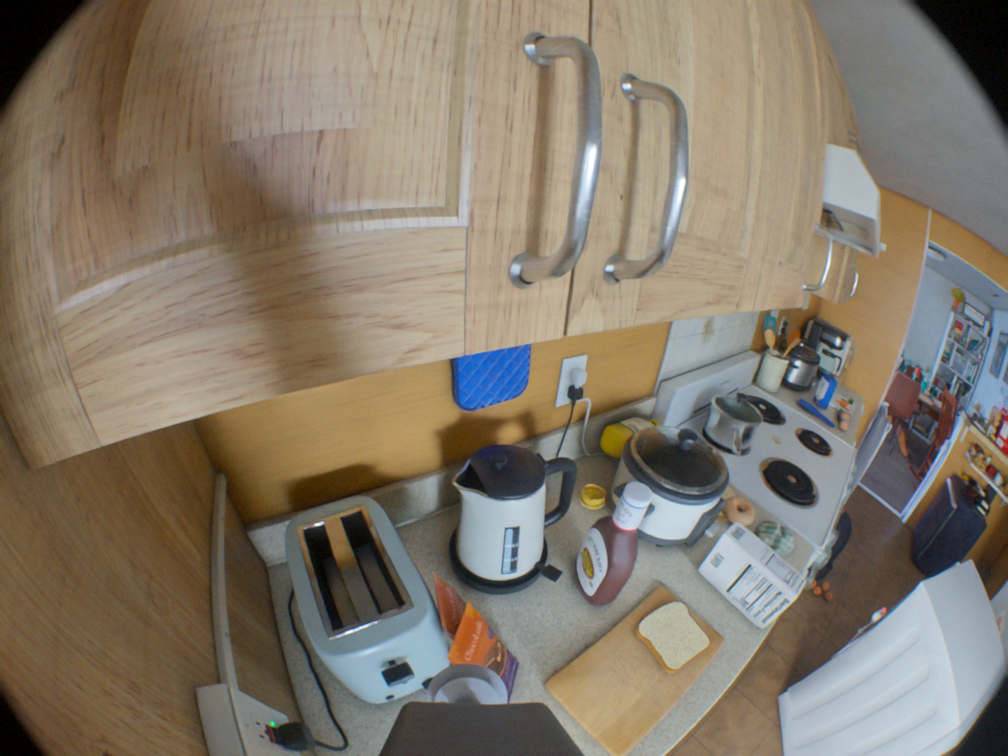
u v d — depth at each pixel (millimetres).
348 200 130
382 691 335
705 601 521
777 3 142
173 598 192
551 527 689
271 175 104
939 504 1090
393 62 100
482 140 138
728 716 838
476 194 151
